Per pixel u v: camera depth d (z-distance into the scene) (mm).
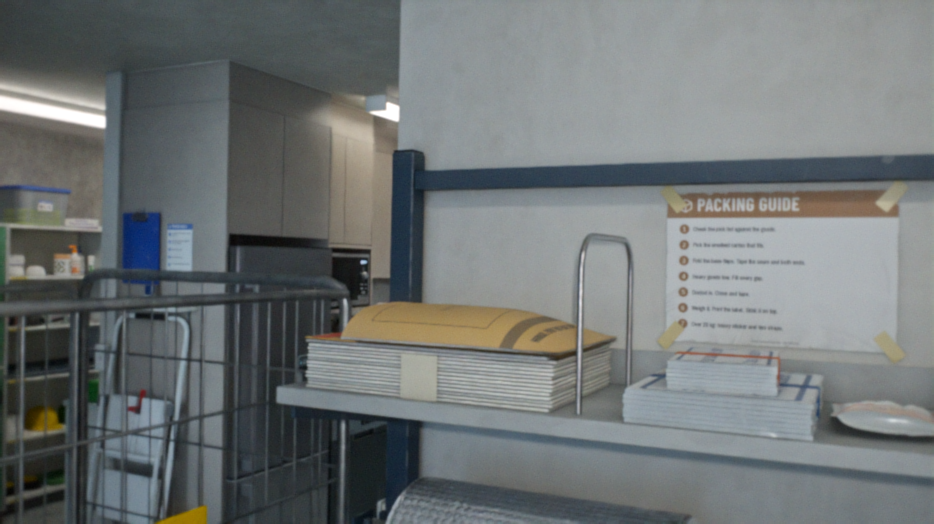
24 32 3033
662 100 1163
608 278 1194
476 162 1290
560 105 1230
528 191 1251
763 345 1097
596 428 865
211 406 3418
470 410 930
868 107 1045
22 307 818
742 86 1115
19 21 2888
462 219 1300
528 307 1249
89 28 2973
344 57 3359
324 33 3004
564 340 959
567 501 1036
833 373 1011
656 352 1108
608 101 1198
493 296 1274
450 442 1304
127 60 3462
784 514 1083
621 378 1129
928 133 1015
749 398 814
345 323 1341
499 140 1273
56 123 5168
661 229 1161
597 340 1035
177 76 3545
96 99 4347
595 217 1204
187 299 1023
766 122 1100
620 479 1182
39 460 5468
